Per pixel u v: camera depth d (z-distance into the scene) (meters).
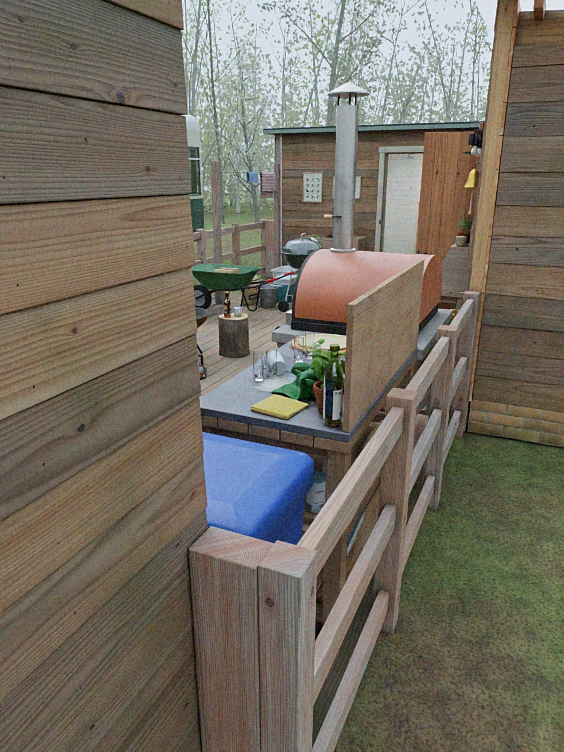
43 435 0.770
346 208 3.234
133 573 1.002
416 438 3.545
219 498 1.491
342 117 3.083
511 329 3.645
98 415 0.866
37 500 0.779
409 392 1.957
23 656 0.789
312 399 2.113
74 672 0.894
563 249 3.381
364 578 1.710
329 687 1.986
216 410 2.018
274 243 9.363
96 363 0.845
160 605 1.099
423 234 4.917
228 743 1.301
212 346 5.952
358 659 1.869
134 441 0.961
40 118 0.694
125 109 0.828
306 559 1.108
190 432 1.119
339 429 1.864
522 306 3.573
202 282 7.127
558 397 3.650
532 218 3.399
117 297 0.873
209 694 1.274
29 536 0.772
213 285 7.087
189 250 1.024
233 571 1.124
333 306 3.095
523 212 3.410
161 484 1.046
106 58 0.777
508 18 3.137
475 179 4.205
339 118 3.097
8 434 0.717
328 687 1.986
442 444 2.939
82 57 0.738
